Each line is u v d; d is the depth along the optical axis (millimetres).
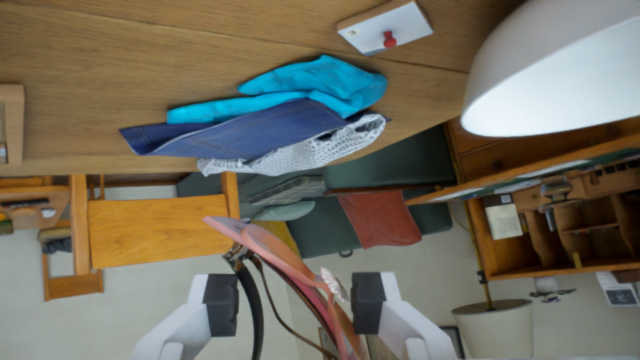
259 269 174
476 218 2136
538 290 2084
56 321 3260
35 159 570
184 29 338
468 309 2483
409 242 2694
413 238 2649
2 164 526
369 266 3384
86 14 301
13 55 332
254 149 598
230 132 530
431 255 2918
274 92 478
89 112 455
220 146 570
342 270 3636
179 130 530
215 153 589
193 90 445
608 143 1301
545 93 490
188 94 452
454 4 363
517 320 2140
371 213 2770
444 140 2724
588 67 477
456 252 2764
